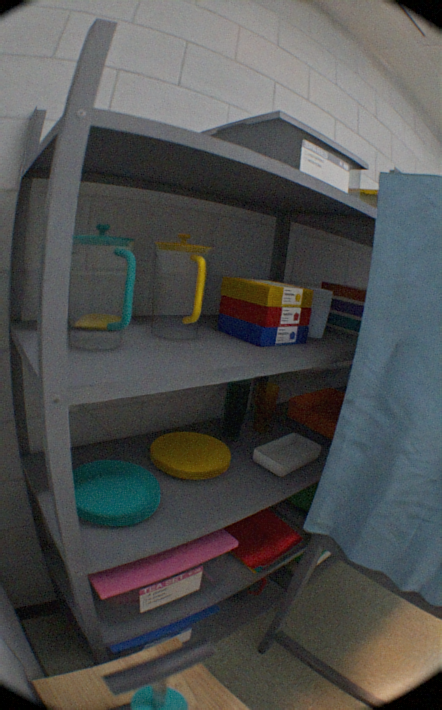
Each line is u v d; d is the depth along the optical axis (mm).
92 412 1015
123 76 750
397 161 1694
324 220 1083
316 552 849
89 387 485
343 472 757
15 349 806
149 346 707
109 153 604
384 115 1520
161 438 1040
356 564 739
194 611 845
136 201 917
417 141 1831
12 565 944
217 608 1007
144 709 250
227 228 1122
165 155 613
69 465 492
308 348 850
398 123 1631
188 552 849
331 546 808
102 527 683
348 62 1243
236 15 846
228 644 1094
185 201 1003
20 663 444
